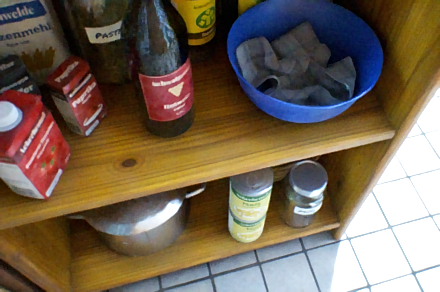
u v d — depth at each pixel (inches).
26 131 17.52
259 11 24.21
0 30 20.71
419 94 20.76
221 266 35.66
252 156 22.26
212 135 22.98
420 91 20.62
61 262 29.65
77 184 20.99
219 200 35.46
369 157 27.25
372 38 22.86
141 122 23.36
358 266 36.00
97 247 32.80
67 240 32.27
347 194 31.97
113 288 34.35
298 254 36.48
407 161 42.41
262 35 25.30
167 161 21.93
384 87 23.76
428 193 40.33
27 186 19.16
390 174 41.46
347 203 32.32
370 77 21.89
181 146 22.50
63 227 31.92
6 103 17.24
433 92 20.40
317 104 22.83
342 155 31.41
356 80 23.75
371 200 39.72
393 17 21.56
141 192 21.06
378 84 24.33
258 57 24.22
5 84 19.89
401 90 22.18
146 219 28.28
